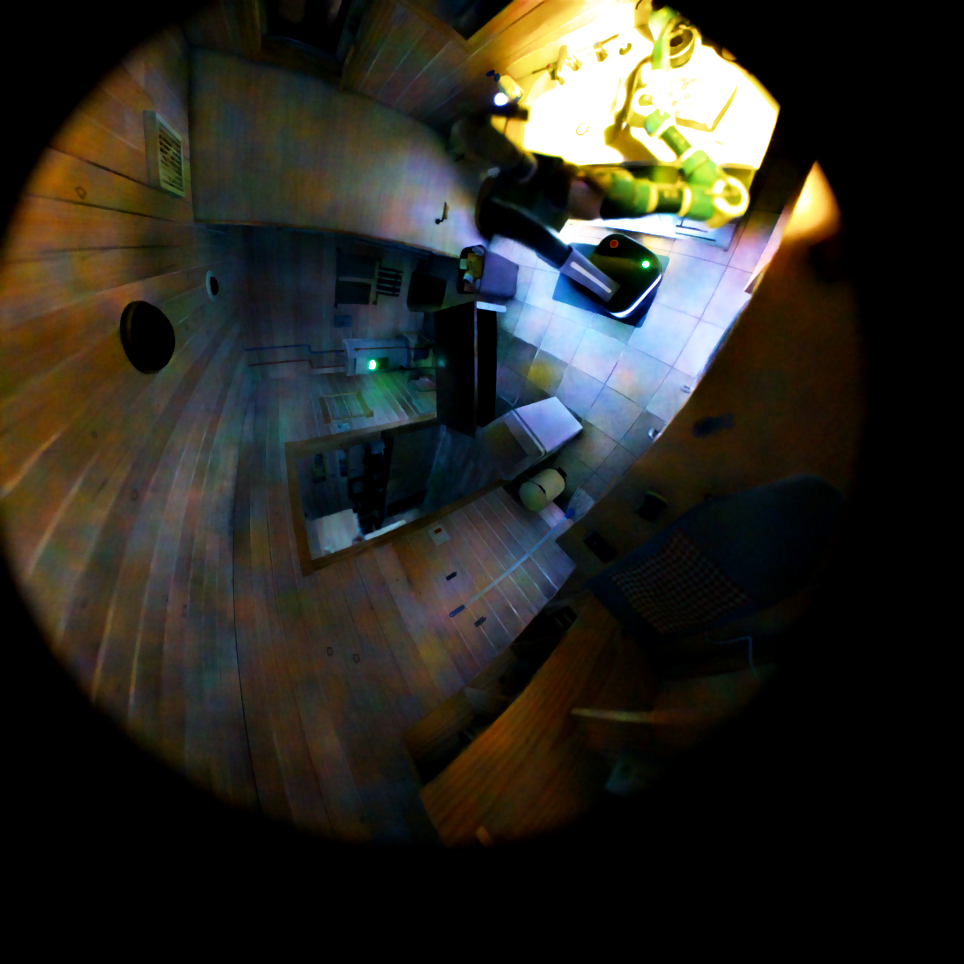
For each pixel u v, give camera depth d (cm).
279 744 41.3
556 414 149.1
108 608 23.7
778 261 22.9
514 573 122.4
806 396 22.1
